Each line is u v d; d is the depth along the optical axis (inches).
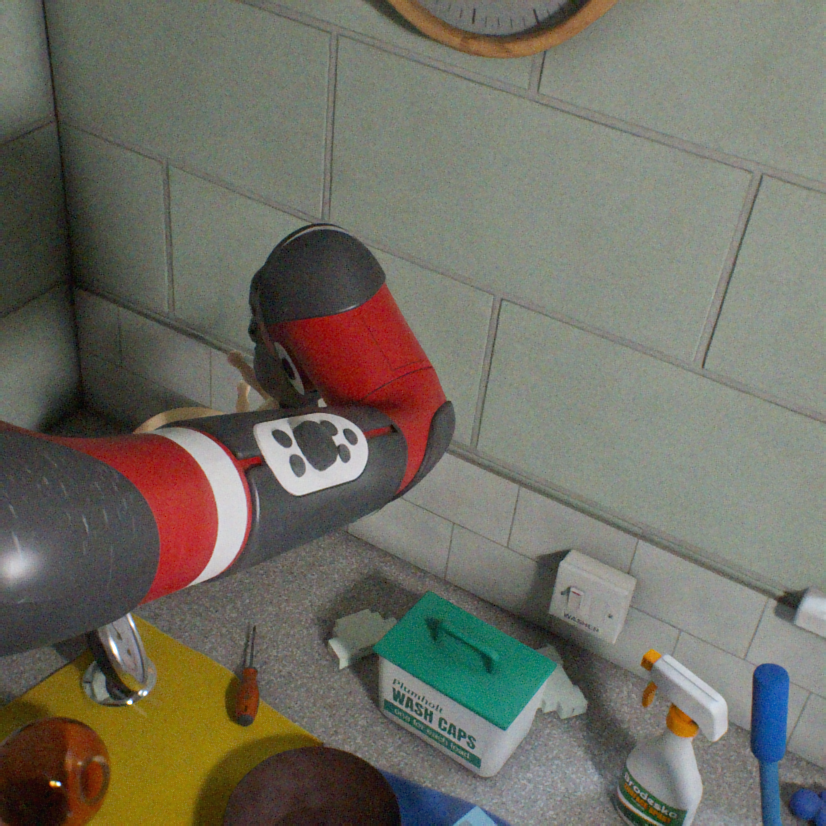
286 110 53.71
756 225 45.59
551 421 55.15
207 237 60.11
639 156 46.50
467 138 49.84
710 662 57.44
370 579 63.40
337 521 30.75
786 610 53.67
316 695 57.45
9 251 61.77
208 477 25.86
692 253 47.45
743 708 57.89
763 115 43.45
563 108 47.16
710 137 44.77
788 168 43.95
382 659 54.38
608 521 56.53
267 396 48.51
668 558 55.47
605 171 47.51
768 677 40.18
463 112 49.32
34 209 62.14
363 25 49.63
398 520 63.26
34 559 21.62
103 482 23.20
